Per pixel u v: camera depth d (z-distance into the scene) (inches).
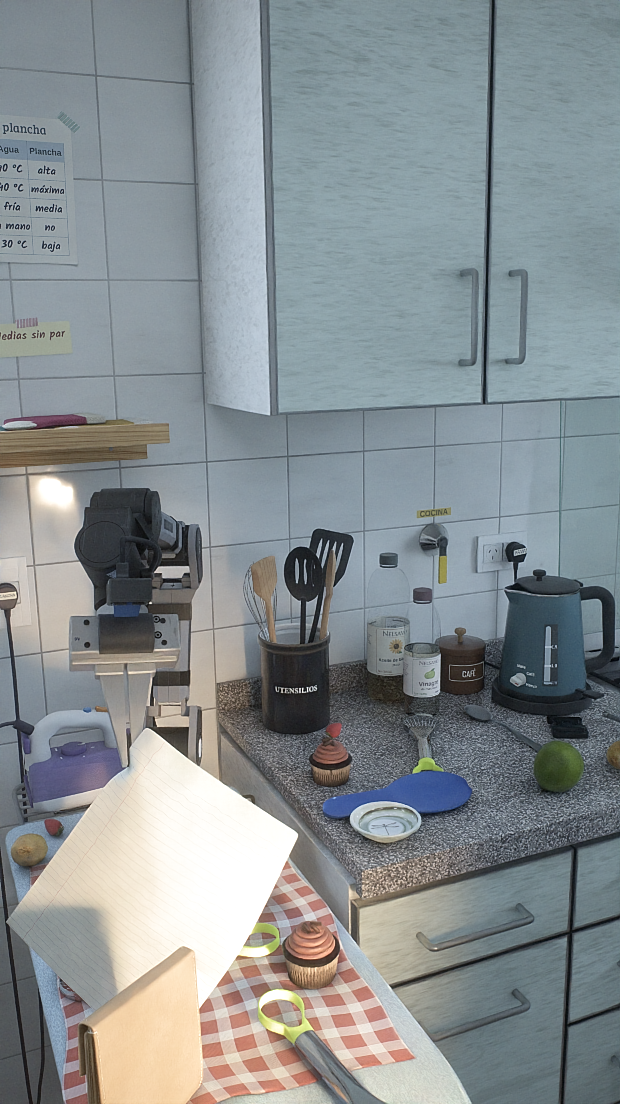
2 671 62.21
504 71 53.34
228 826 39.03
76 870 38.74
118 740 38.13
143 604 37.82
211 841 38.61
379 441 69.57
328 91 49.68
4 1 54.55
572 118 55.61
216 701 68.64
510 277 56.12
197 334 62.78
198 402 63.72
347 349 53.00
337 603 70.90
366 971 42.65
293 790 56.07
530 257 56.38
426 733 62.33
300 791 55.94
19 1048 68.06
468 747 61.46
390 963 50.47
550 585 66.38
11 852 50.82
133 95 58.27
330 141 50.26
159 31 58.12
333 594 70.62
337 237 51.47
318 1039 37.39
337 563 70.23
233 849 39.05
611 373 60.36
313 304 51.70
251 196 51.92
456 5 51.46
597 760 59.26
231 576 67.16
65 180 57.70
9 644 61.15
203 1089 36.02
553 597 65.54
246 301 54.35
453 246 54.27
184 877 38.19
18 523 60.72
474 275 53.51
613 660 78.60
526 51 53.62
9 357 58.52
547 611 65.65
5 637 61.84
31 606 62.10
